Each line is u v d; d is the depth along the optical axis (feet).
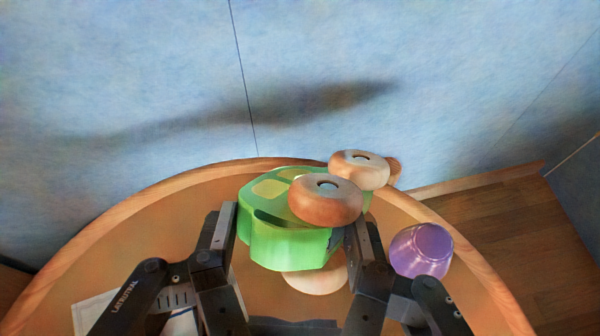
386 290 0.483
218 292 0.433
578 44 1.942
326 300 1.320
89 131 1.634
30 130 1.544
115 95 1.487
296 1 1.306
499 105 2.312
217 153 2.029
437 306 0.469
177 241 1.414
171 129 1.757
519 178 3.516
